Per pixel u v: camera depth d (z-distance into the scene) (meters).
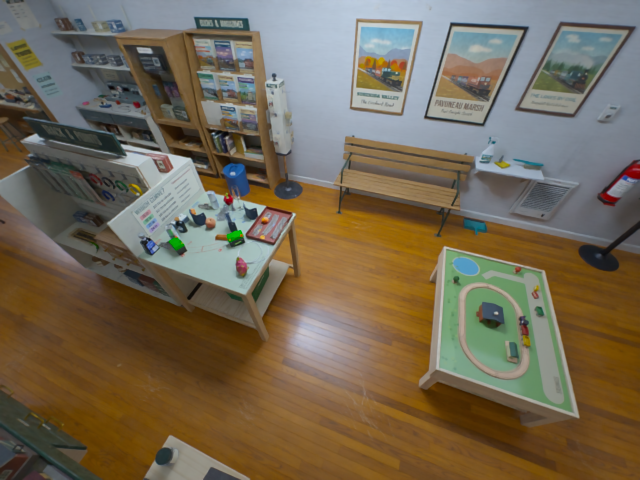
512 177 2.738
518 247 2.909
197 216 1.962
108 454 1.767
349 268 2.771
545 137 2.381
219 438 1.820
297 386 2.032
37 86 3.262
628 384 1.974
